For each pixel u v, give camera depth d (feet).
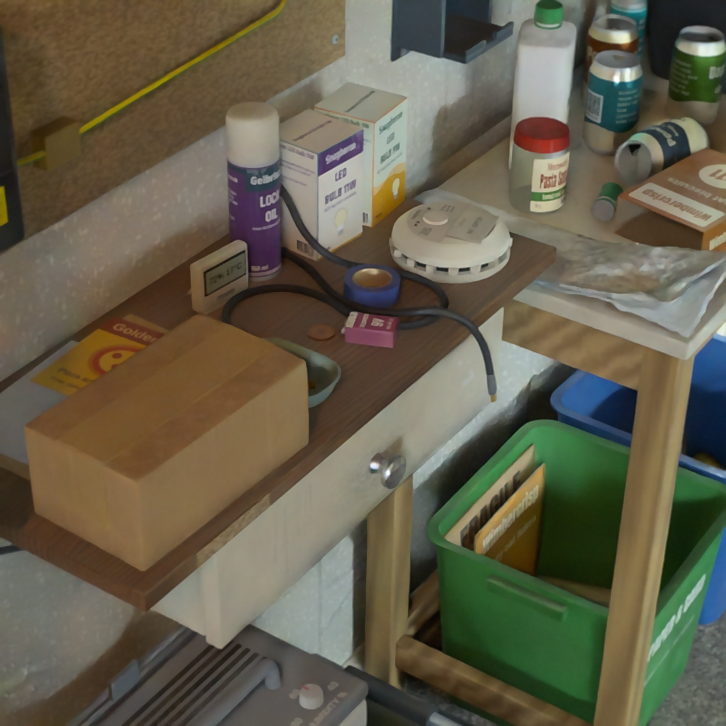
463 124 6.523
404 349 4.835
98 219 4.806
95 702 5.308
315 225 5.173
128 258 4.989
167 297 5.051
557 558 7.907
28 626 5.182
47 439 3.996
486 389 5.292
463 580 6.973
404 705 6.219
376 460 4.763
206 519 4.154
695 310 5.552
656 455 5.774
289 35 5.206
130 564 4.027
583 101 6.936
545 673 6.992
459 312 5.006
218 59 4.936
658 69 7.190
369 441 4.716
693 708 7.482
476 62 6.443
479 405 5.287
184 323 4.419
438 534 6.942
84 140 4.545
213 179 5.223
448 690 7.077
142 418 4.058
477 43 5.755
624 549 6.066
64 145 4.392
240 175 4.939
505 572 6.750
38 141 4.340
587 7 7.129
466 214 5.256
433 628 7.864
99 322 4.929
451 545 6.885
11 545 4.494
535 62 6.162
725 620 7.967
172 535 4.052
